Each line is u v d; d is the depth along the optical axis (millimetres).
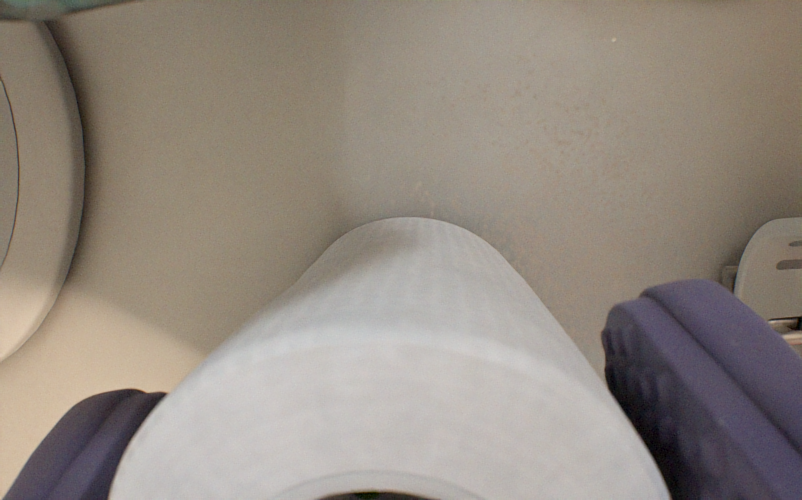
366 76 109
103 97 112
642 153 108
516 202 110
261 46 109
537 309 58
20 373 120
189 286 115
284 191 112
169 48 110
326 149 111
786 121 105
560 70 107
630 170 108
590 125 107
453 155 110
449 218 111
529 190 110
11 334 110
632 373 53
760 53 104
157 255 115
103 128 113
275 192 112
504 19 106
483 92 108
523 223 110
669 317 50
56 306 118
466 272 59
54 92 104
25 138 104
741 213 108
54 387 120
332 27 108
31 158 105
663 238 109
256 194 112
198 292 115
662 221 109
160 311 116
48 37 106
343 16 108
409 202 111
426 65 108
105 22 110
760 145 106
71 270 116
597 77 106
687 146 107
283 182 112
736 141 106
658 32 105
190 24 109
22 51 103
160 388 118
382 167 110
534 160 109
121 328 117
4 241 107
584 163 108
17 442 122
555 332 51
